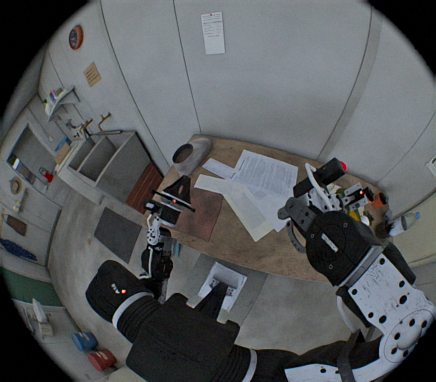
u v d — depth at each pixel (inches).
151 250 13.21
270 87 16.85
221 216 21.49
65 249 48.45
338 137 18.80
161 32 9.66
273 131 24.42
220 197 22.95
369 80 7.38
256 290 28.26
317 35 6.39
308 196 6.42
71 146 40.43
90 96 22.32
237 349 4.67
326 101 14.74
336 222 4.23
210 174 25.24
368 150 17.00
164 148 40.68
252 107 21.34
